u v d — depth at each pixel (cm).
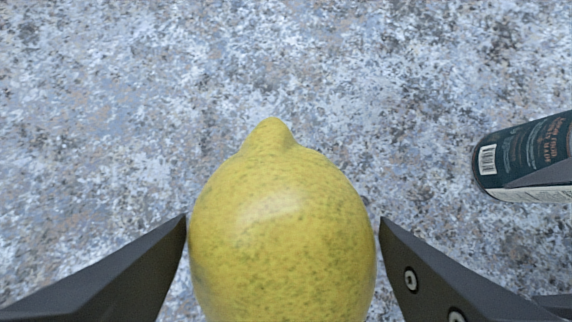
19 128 27.5
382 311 27.2
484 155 27.3
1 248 26.1
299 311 9.8
